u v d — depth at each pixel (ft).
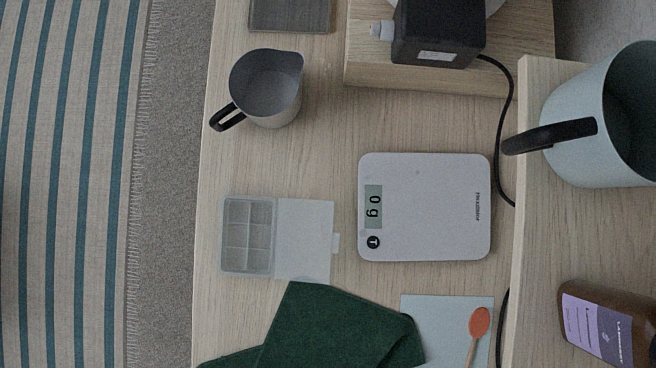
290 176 2.513
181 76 5.108
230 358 2.445
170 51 5.119
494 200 2.519
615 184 1.061
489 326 2.484
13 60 5.090
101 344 4.960
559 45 2.431
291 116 2.414
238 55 2.537
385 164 2.461
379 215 2.449
